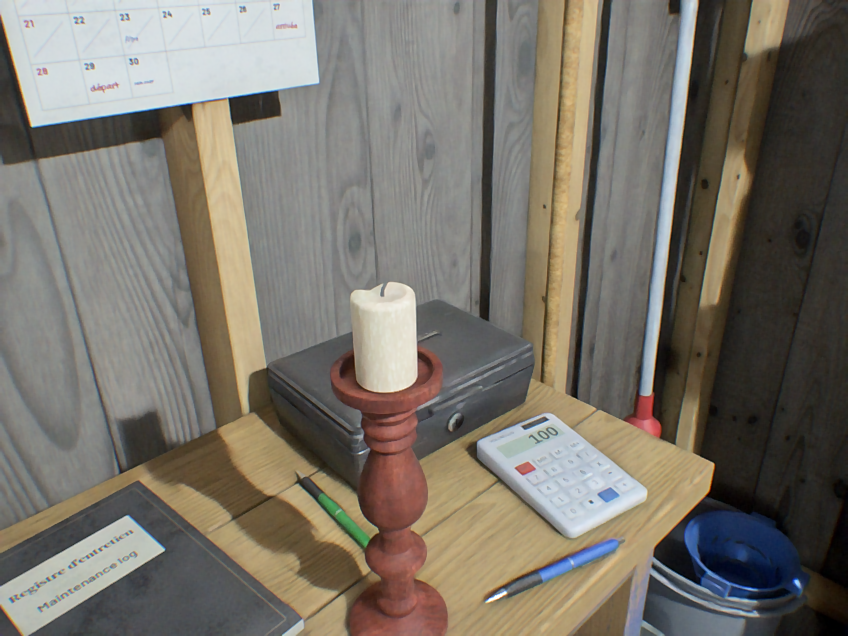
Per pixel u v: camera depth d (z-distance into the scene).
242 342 0.784
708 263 1.600
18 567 0.599
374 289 0.440
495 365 0.753
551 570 0.588
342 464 0.691
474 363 0.745
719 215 1.544
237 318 0.769
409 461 0.477
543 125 1.128
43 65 0.559
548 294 1.021
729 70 1.489
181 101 0.644
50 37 0.557
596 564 0.606
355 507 0.673
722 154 1.558
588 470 0.688
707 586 1.421
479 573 0.599
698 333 1.676
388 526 0.483
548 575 0.585
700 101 1.516
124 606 0.561
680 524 1.707
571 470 0.692
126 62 0.601
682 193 1.595
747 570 1.580
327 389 0.704
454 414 0.730
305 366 0.744
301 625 0.549
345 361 0.465
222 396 0.845
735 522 1.581
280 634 0.535
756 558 1.565
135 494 0.677
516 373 0.781
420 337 0.780
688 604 1.477
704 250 1.662
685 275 1.719
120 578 0.586
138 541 0.623
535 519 0.655
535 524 0.649
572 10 0.847
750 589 1.395
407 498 0.477
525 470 0.687
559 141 0.920
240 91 0.681
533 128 1.144
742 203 1.546
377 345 0.422
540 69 1.098
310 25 0.711
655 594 1.540
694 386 1.732
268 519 0.661
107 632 0.540
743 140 1.456
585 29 1.033
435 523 0.654
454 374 0.728
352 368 0.465
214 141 0.686
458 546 0.627
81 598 0.569
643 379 1.273
